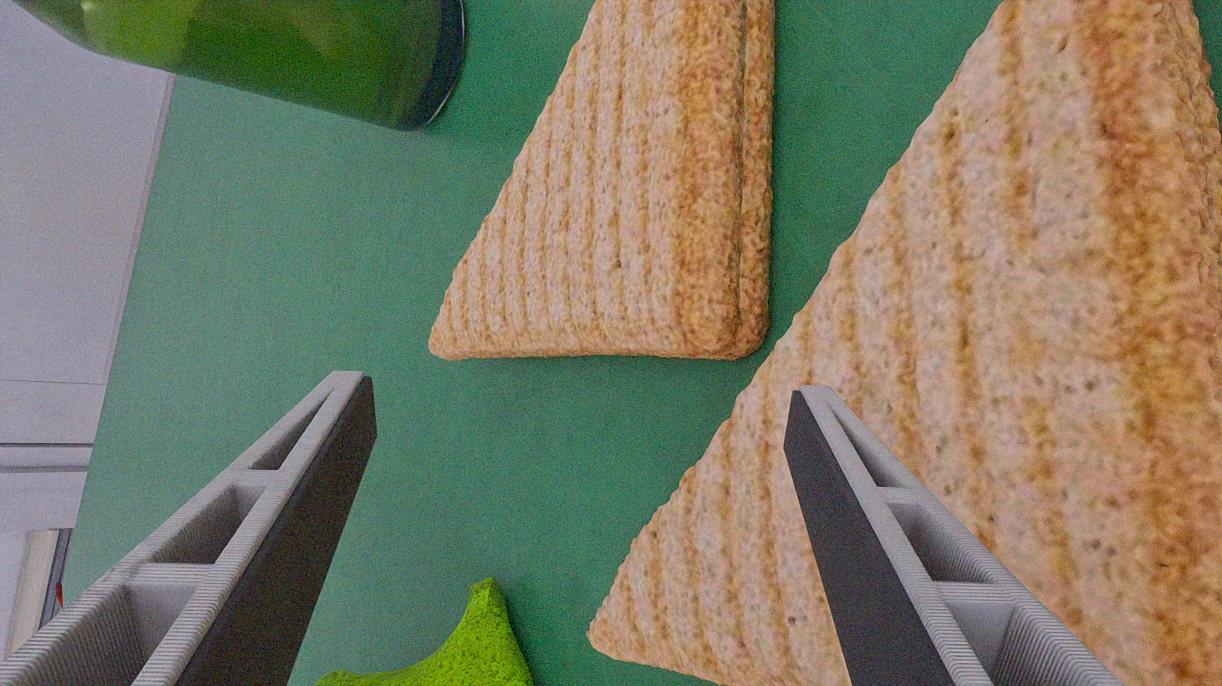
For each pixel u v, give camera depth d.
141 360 0.669
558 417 0.207
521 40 0.240
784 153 0.158
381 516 0.283
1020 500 0.098
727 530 0.134
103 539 0.730
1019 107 0.103
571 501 0.200
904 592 0.070
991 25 0.107
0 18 0.829
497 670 0.196
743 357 0.161
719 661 0.133
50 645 0.059
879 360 0.115
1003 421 0.100
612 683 0.182
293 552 0.078
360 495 0.299
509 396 0.226
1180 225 0.089
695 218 0.148
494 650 0.199
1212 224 0.090
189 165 0.594
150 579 0.067
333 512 0.090
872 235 0.118
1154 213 0.091
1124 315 0.092
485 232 0.206
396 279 0.292
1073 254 0.096
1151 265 0.090
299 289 0.375
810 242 0.151
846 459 0.089
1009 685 0.069
